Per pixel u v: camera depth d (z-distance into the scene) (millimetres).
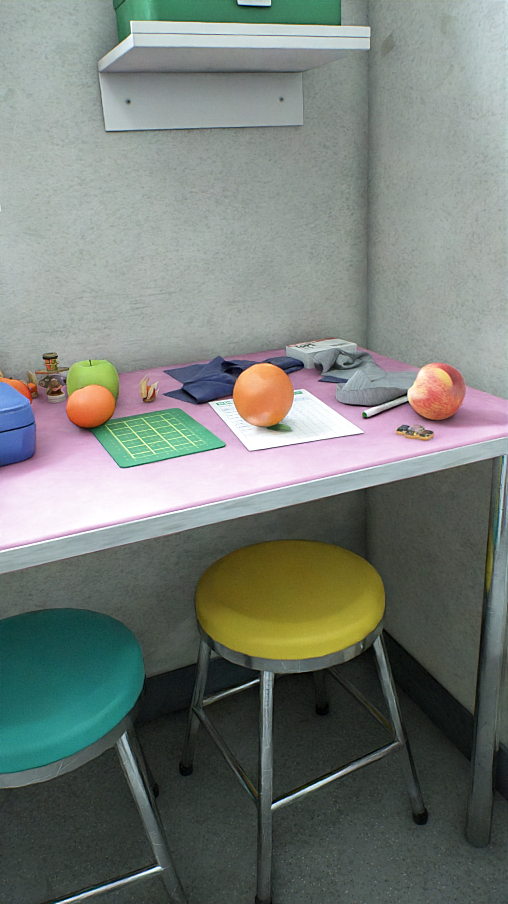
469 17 982
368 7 1190
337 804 1248
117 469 803
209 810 1251
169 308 1219
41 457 852
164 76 1095
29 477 795
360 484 780
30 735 830
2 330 1124
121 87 1076
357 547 1553
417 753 1347
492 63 959
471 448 827
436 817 1213
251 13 933
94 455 849
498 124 970
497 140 977
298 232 1268
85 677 913
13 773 822
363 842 1175
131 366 1225
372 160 1262
